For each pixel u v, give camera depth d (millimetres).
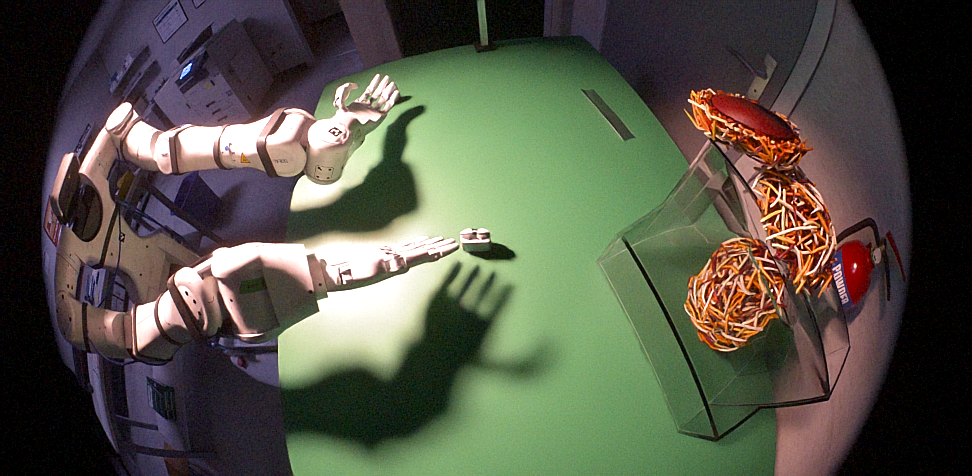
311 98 2186
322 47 2818
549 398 337
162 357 228
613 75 659
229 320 241
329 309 423
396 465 302
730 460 219
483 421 330
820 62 168
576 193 487
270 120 365
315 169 418
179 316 193
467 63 721
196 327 192
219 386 1035
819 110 227
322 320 415
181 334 214
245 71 1914
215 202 1623
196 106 1723
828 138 222
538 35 2330
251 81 2054
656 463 260
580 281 413
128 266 270
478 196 501
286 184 1686
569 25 1396
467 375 364
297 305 252
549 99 615
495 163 533
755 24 319
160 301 208
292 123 380
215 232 1575
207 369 1080
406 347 388
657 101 879
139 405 789
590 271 418
